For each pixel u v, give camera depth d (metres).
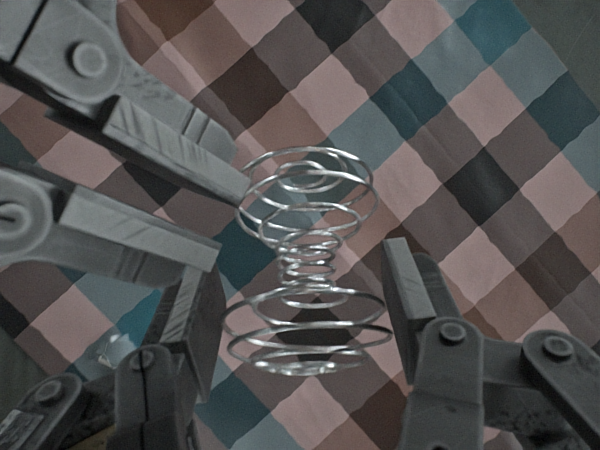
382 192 0.308
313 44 0.307
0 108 0.301
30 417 0.087
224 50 0.305
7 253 0.062
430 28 0.309
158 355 0.098
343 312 0.307
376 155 0.308
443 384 0.082
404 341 0.107
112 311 0.303
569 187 0.312
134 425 0.083
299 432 0.307
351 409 0.308
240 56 0.305
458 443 0.067
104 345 0.301
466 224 0.310
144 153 0.075
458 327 0.092
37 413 0.088
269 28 0.306
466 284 0.310
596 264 0.313
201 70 0.303
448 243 0.310
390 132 0.308
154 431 0.075
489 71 0.310
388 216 0.308
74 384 0.094
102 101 0.071
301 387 0.307
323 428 0.307
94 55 0.062
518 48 0.311
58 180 0.071
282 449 0.307
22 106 0.301
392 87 0.306
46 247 0.071
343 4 0.307
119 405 0.087
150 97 0.078
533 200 0.312
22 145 0.301
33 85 0.065
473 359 0.086
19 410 0.089
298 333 0.307
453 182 0.309
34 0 0.056
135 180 0.303
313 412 0.307
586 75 0.313
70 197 0.068
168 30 0.303
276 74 0.306
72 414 0.090
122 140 0.071
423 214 0.309
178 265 0.093
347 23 0.307
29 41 0.057
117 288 0.303
